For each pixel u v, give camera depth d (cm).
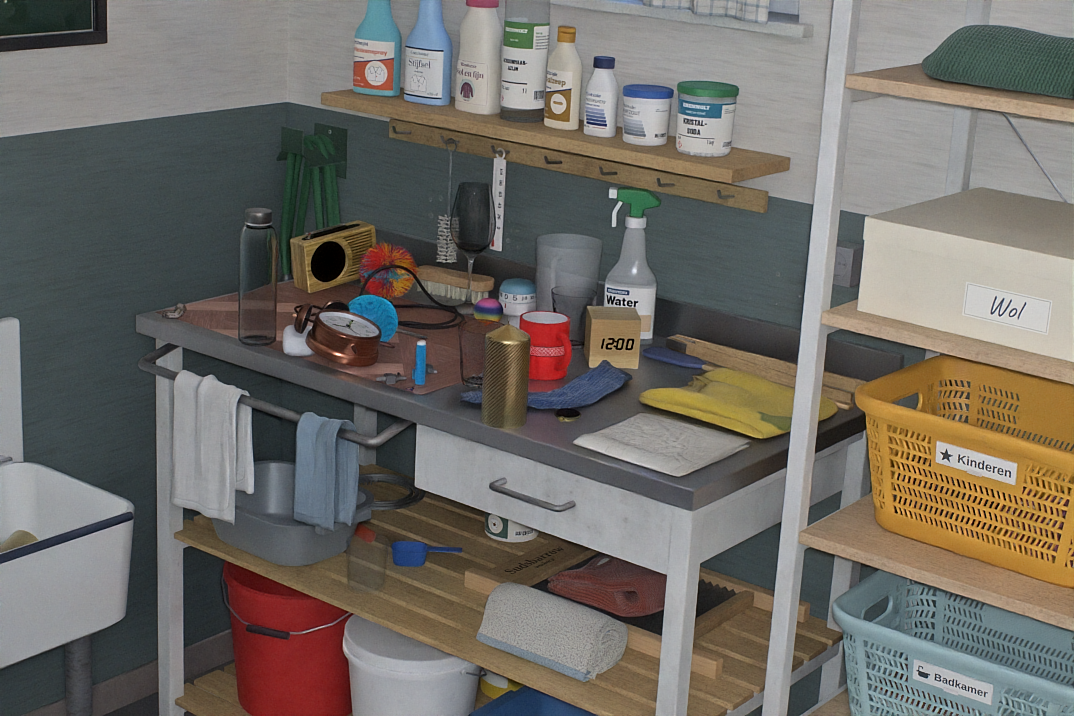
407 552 311.4
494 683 336.6
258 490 329.9
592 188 319.1
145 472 353.9
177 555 323.4
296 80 359.5
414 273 329.1
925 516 254.5
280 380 378.5
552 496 263.2
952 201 254.6
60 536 291.3
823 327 245.1
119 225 335.1
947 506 245.7
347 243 330.8
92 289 333.4
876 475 252.2
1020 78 225.0
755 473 255.9
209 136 347.9
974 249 231.8
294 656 318.1
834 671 299.1
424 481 278.8
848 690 263.2
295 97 360.6
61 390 332.8
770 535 309.9
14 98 310.4
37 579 290.6
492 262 334.8
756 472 256.1
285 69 359.9
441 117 313.9
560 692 271.2
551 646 277.5
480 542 324.9
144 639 363.6
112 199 332.4
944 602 277.6
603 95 298.6
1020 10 264.2
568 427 265.5
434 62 320.9
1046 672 268.8
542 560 315.1
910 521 250.3
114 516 300.4
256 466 329.7
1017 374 264.5
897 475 249.4
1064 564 236.2
